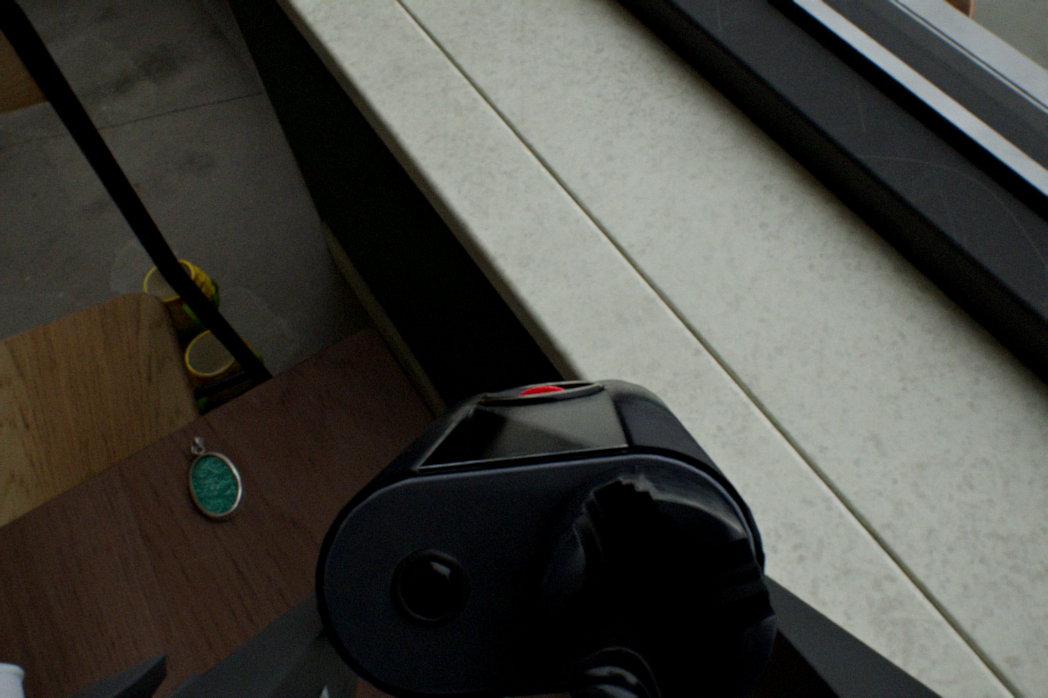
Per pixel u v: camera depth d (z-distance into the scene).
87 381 0.878
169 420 0.847
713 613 0.085
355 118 0.770
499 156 0.418
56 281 1.542
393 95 0.446
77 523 0.486
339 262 1.440
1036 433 0.324
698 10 0.424
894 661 0.289
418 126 0.433
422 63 0.456
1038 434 0.324
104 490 0.495
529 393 0.157
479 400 0.161
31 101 0.768
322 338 1.430
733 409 0.340
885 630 0.294
